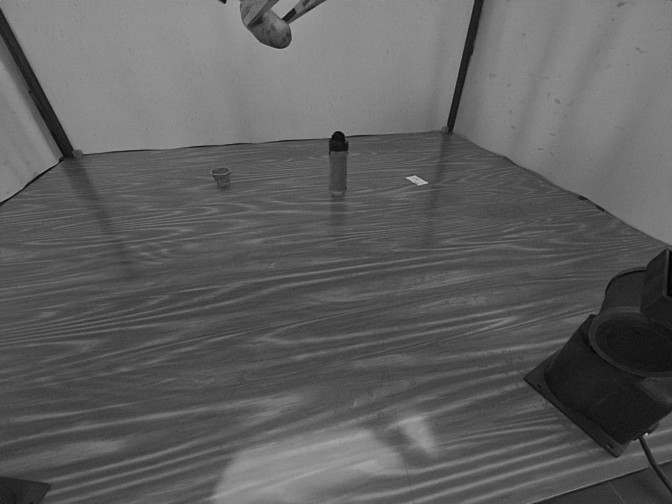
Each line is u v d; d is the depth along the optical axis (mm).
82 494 265
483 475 276
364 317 424
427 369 360
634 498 264
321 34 907
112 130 949
